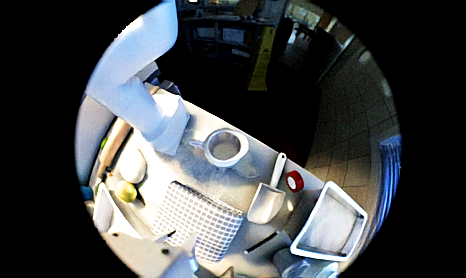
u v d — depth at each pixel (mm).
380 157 267
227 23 1116
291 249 133
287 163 284
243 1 638
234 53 1273
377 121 305
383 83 222
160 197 232
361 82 482
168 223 166
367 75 385
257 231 227
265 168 277
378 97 290
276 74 1629
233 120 1291
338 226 173
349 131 597
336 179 557
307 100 1511
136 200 216
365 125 420
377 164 251
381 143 258
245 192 257
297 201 255
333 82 1109
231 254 201
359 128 481
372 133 342
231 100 1374
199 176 260
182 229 164
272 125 1310
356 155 450
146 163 254
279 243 216
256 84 1367
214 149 274
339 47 974
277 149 1227
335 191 174
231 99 1379
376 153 275
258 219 224
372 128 347
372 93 350
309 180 274
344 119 704
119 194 157
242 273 177
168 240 141
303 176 276
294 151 1236
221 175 265
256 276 173
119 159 243
